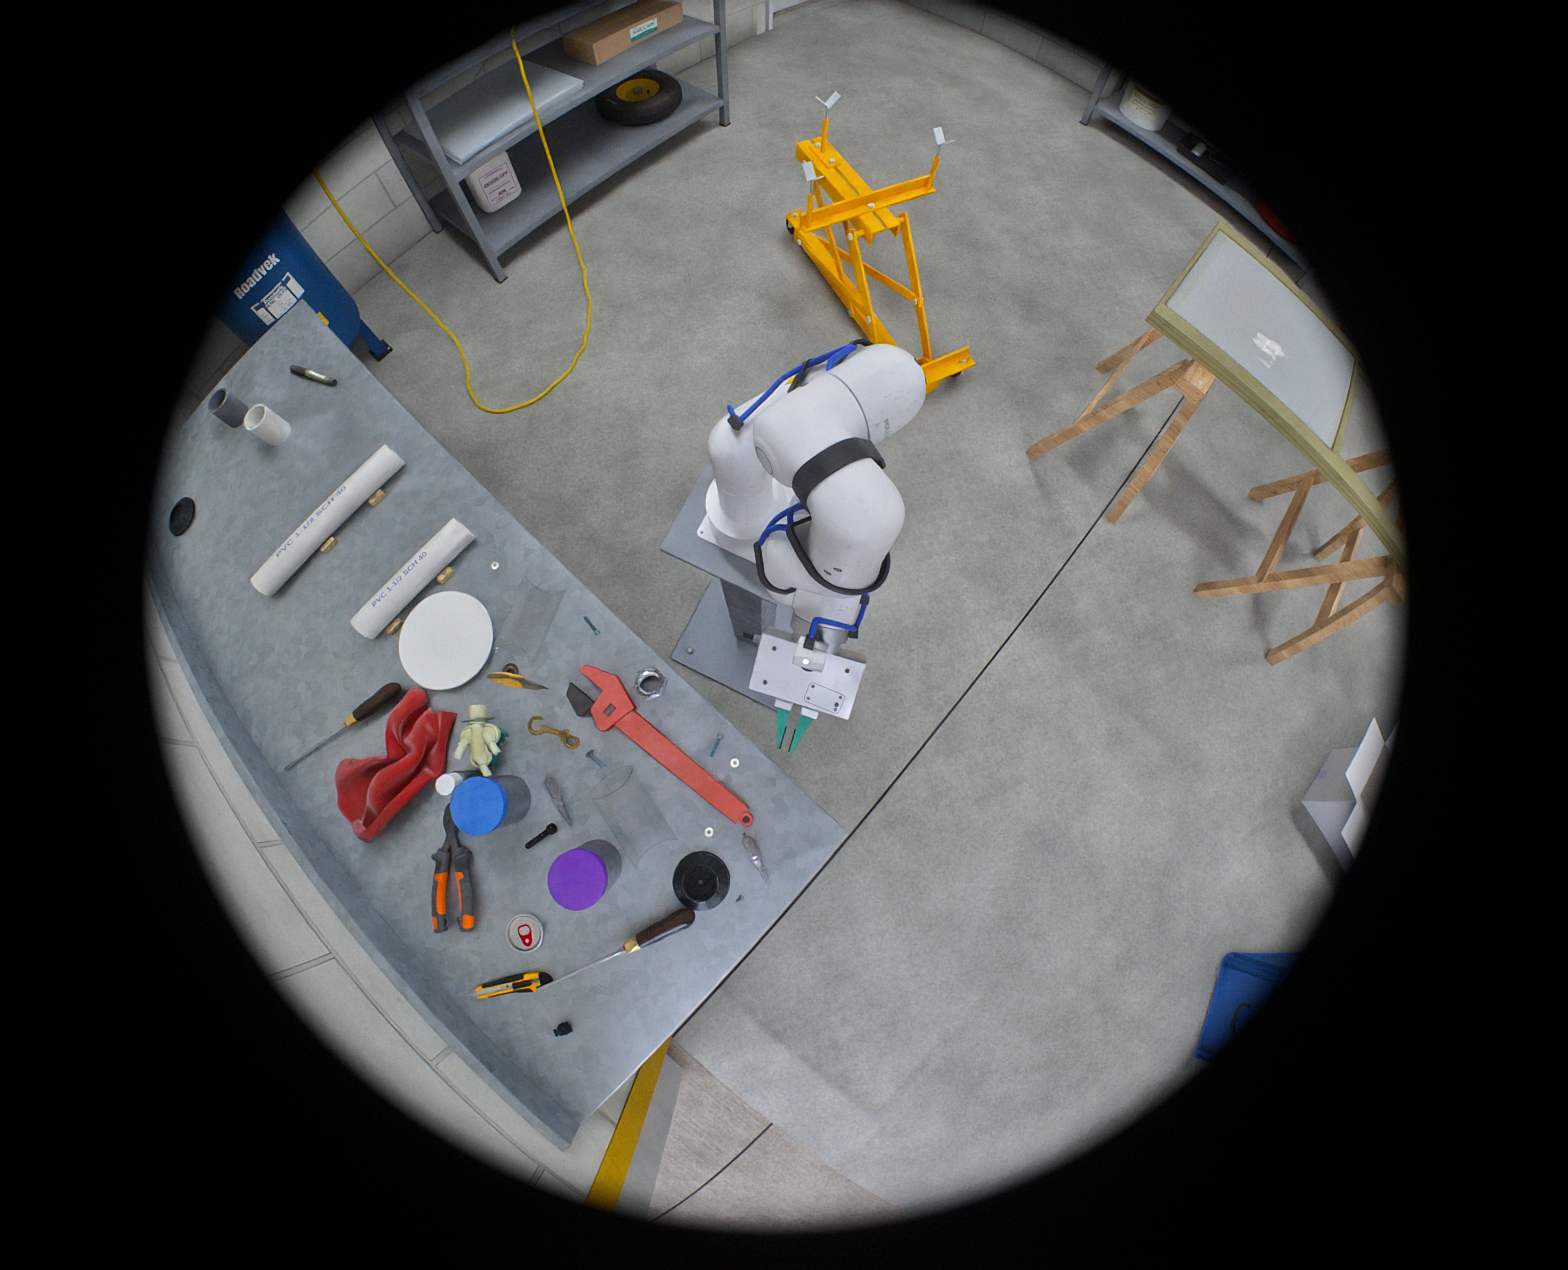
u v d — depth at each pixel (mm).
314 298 1614
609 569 1849
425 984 719
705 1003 1524
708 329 2103
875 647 1802
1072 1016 1522
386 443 966
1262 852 1647
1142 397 1472
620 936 773
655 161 2351
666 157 2359
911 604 1841
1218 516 1957
